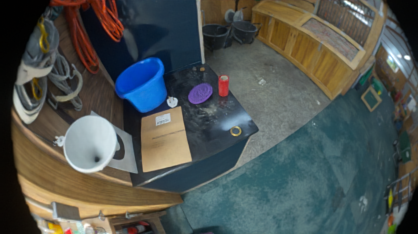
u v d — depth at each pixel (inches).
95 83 14.70
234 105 24.45
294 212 39.70
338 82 59.78
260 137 58.36
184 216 40.97
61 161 5.30
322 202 39.66
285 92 73.83
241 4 109.90
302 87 77.27
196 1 17.85
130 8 12.79
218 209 42.78
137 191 19.42
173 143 20.24
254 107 67.35
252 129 21.78
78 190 6.48
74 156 6.15
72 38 6.40
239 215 41.30
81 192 6.80
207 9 103.76
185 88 27.05
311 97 72.56
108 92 19.35
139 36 18.52
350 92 80.25
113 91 22.05
